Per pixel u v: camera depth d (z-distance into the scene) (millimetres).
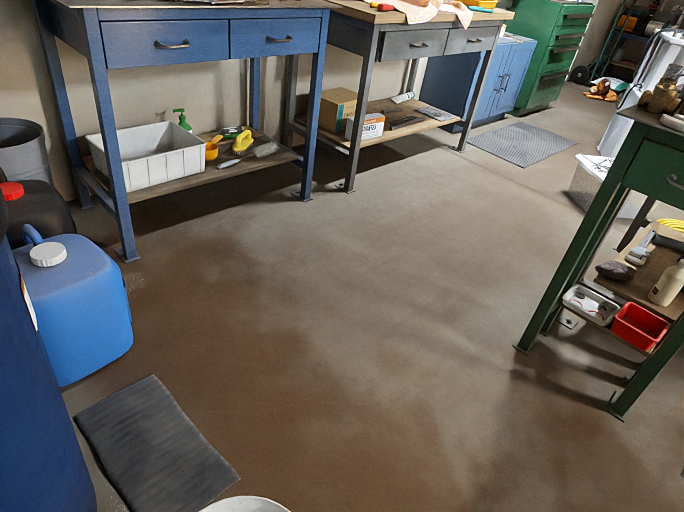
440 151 3027
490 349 1594
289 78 2436
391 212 2284
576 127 3859
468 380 1468
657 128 1109
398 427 1295
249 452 1179
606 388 1516
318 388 1368
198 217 2027
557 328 1730
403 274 1881
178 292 1625
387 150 2925
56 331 1137
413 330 1621
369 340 1555
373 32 1945
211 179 1892
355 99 2482
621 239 2364
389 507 1112
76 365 1233
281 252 1896
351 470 1175
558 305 1571
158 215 2000
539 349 1625
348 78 2814
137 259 1738
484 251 2102
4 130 1657
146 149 1973
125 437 1162
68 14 1410
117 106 1941
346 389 1378
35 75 1682
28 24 1593
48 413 719
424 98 3394
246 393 1322
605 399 1477
